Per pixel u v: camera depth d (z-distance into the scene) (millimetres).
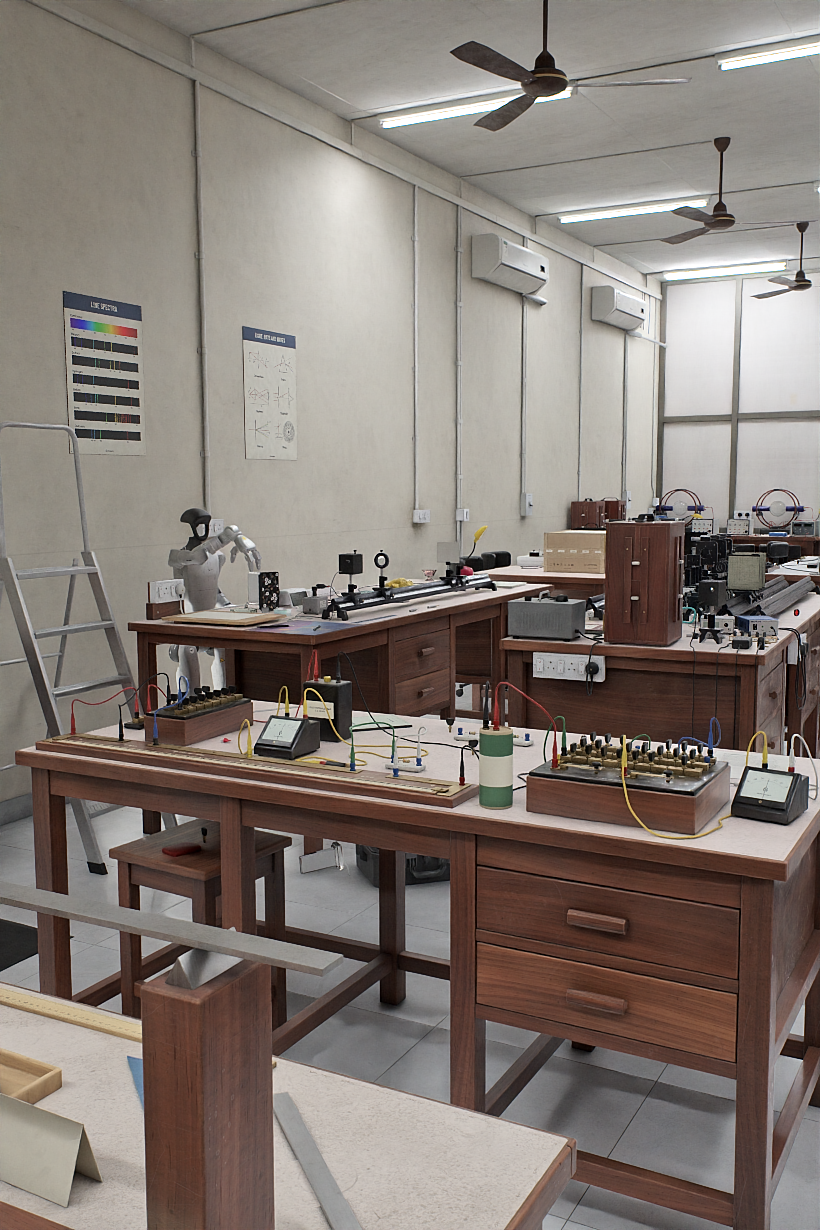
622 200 9086
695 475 12861
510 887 2250
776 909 2041
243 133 6181
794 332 12223
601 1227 2282
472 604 5490
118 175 5383
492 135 7377
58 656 4880
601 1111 2696
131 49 5390
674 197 9003
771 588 5446
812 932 2654
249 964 798
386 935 3226
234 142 6118
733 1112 2693
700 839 2095
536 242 9691
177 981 764
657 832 2137
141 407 5590
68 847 4658
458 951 2318
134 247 5498
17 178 4869
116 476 5469
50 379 5080
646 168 8170
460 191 8363
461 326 8512
